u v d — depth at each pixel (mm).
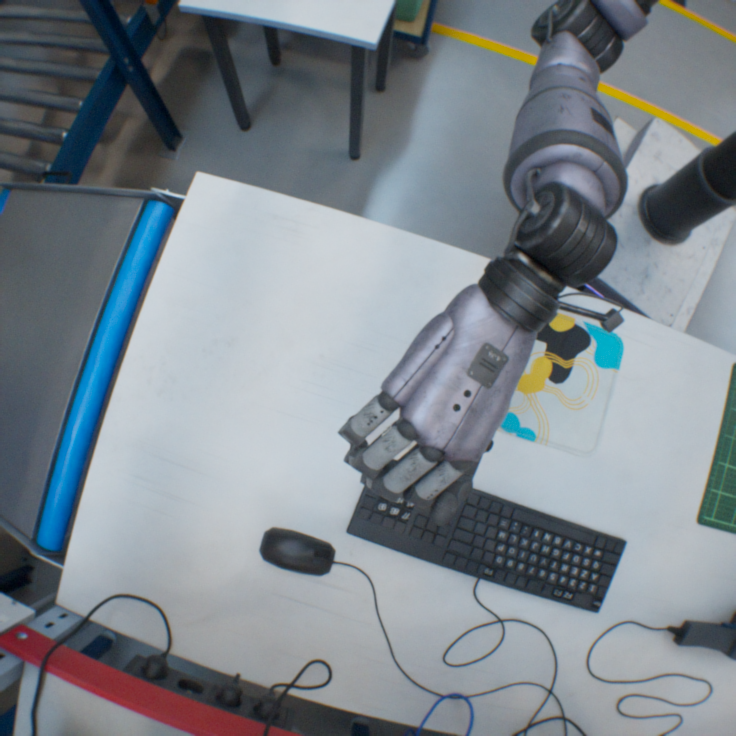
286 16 1147
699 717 795
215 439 842
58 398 873
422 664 808
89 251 924
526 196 609
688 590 825
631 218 1547
